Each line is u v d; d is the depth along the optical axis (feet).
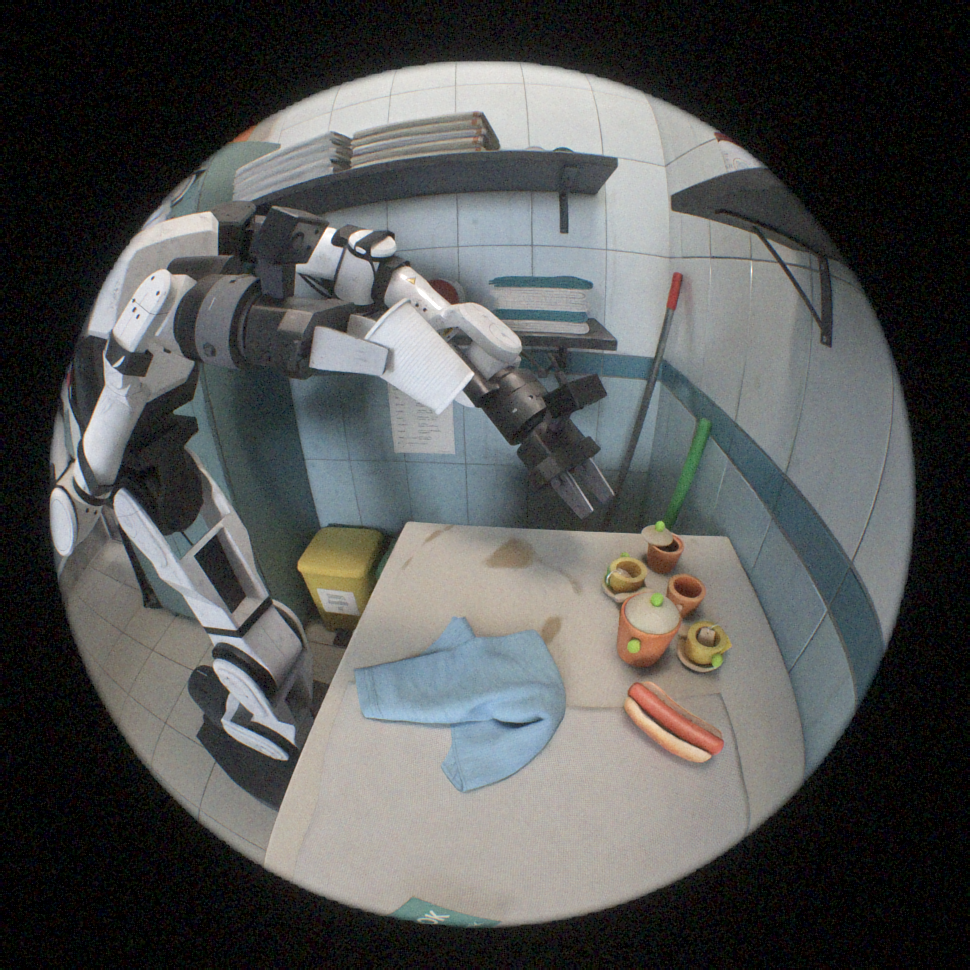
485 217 3.207
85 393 1.077
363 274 1.863
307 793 1.020
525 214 3.150
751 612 1.656
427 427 4.288
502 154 1.978
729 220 1.116
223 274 1.004
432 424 4.264
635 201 2.917
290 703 2.756
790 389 1.511
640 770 1.092
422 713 1.295
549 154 1.939
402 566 2.069
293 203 2.518
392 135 2.043
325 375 4.177
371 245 1.770
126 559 5.955
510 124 2.655
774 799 0.774
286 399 4.216
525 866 0.825
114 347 0.808
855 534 1.017
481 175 2.432
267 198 2.195
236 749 2.833
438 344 1.041
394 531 5.072
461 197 3.125
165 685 3.797
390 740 1.242
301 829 0.883
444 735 1.268
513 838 0.923
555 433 1.779
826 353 1.161
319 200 2.646
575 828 0.936
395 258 1.901
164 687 3.764
